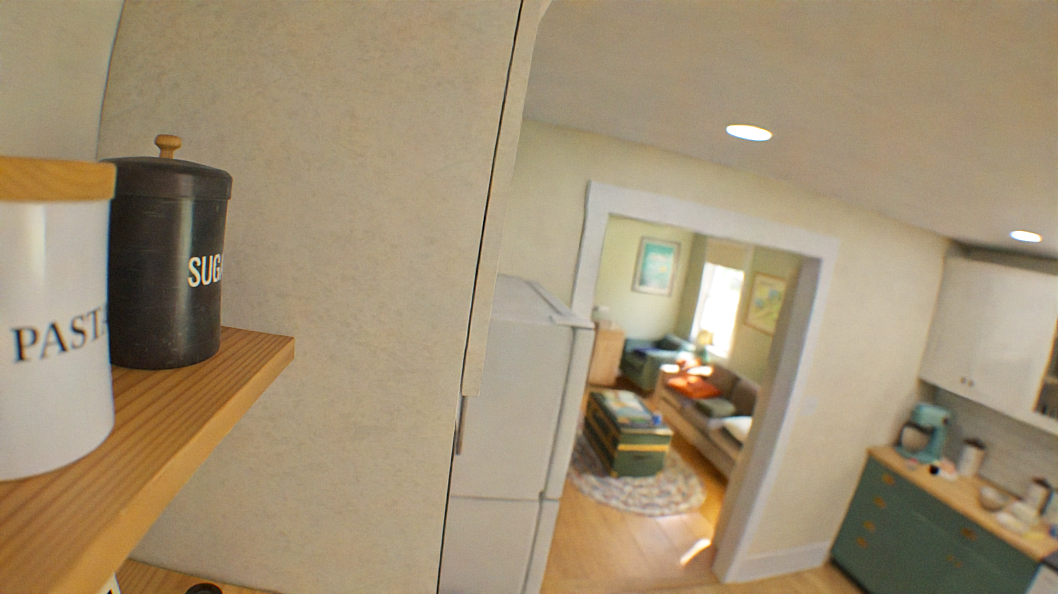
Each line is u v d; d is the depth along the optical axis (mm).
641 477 3751
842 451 2490
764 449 2418
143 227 255
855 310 2319
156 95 355
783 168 1794
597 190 1928
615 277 6297
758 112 1150
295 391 427
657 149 1968
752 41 741
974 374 2106
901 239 2313
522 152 1874
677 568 2616
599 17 791
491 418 1143
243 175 386
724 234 2063
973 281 2196
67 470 153
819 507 2542
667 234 6328
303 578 461
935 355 2416
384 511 463
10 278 126
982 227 1728
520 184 1894
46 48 251
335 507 453
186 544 430
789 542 2548
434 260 430
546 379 1150
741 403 4337
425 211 422
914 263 2364
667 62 952
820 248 2177
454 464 1147
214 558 438
